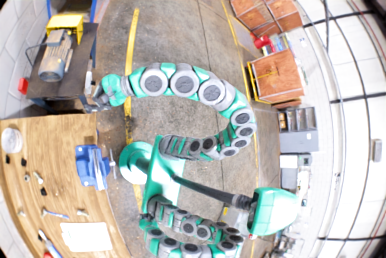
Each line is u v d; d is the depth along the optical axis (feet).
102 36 4.085
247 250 10.365
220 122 8.592
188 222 1.827
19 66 0.778
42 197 0.982
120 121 4.690
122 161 4.451
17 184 0.619
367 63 5.893
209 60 8.603
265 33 16.404
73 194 1.434
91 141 1.810
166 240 1.129
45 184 1.093
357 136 8.906
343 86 10.087
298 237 14.144
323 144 13.259
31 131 1.019
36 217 0.741
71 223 1.236
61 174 1.356
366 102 7.364
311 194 14.093
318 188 13.319
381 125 5.403
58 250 0.785
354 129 9.303
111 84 0.919
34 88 1.248
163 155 2.728
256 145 11.877
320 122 13.564
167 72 0.919
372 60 4.952
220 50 9.726
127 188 4.537
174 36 6.780
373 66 5.108
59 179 1.311
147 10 5.586
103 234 1.582
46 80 1.373
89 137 1.792
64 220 1.164
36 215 0.758
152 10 5.809
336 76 10.186
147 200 2.435
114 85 0.925
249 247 10.644
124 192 4.426
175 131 6.330
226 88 1.103
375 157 5.851
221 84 1.036
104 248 1.485
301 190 15.413
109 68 4.423
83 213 1.391
